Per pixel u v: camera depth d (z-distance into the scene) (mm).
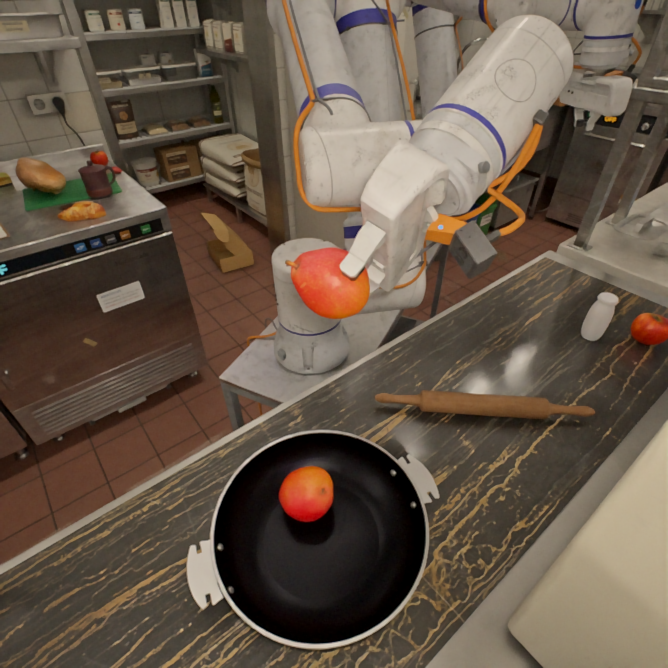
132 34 2903
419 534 548
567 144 3669
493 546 573
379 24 825
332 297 399
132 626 504
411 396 746
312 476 569
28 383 1485
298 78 610
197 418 1885
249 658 480
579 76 1046
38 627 504
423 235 473
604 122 2808
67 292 1413
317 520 597
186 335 1807
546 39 411
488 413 727
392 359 860
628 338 906
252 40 2188
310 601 519
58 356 1504
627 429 722
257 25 2105
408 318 1914
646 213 1403
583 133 2932
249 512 597
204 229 3346
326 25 658
